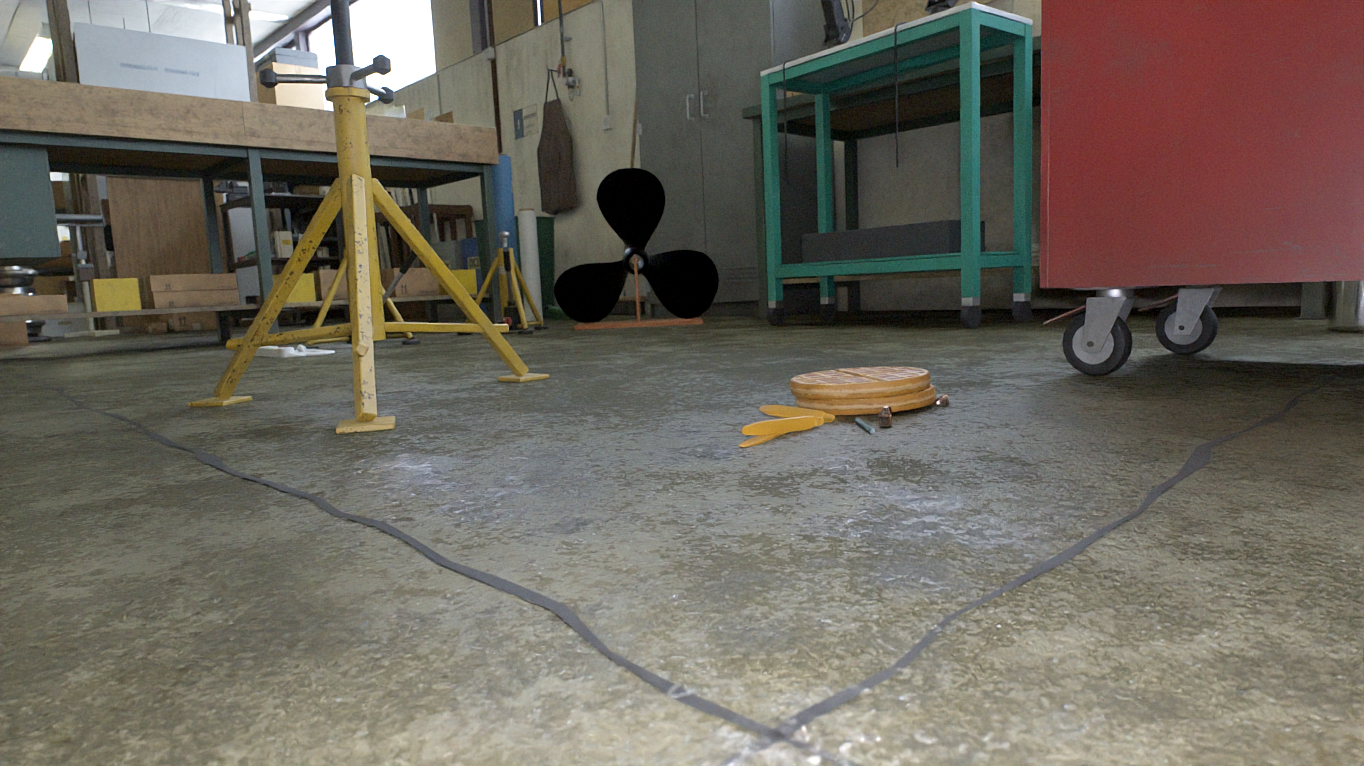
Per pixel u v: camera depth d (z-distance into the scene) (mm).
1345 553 459
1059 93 1195
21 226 2976
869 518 571
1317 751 276
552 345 2540
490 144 4187
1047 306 3404
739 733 306
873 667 353
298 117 3539
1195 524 523
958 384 1230
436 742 309
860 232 2744
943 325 2625
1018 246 2540
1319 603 394
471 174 4305
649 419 1040
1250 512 542
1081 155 1182
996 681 335
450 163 4080
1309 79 971
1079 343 1253
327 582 491
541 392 1370
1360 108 938
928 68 2827
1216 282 1071
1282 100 994
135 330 6347
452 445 923
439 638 404
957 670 346
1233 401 970
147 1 8124
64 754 311
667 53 4126
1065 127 1195
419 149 3927
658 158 4265
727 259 4009
